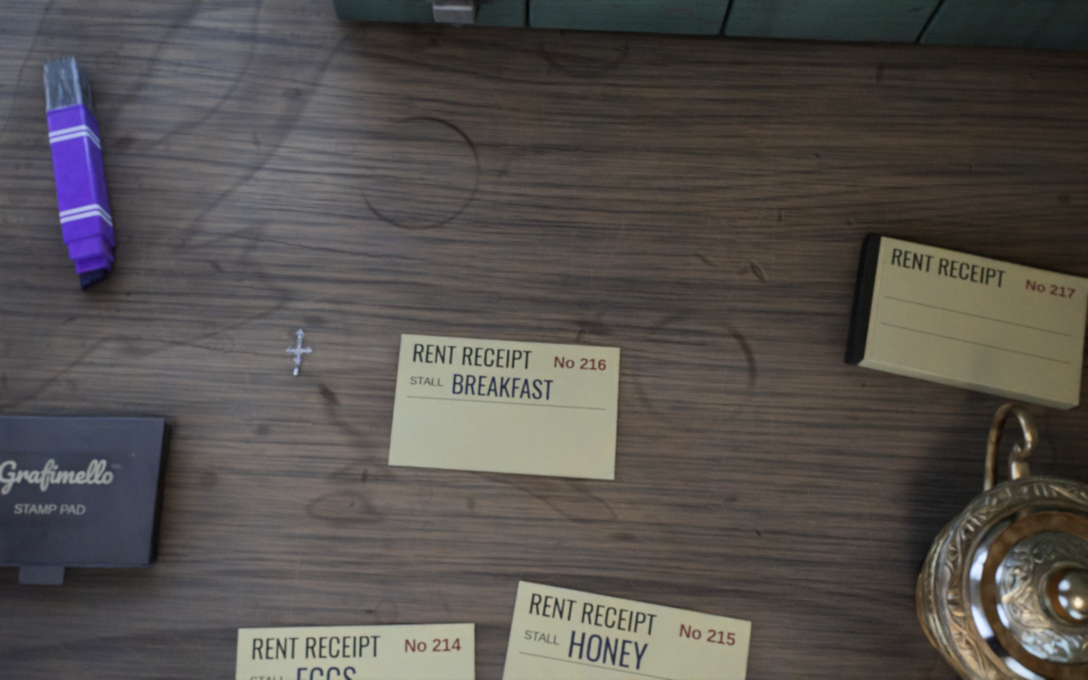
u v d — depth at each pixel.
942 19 0.622
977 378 0.582
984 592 0.477
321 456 0.584
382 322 0.606
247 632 0.557
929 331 0.589
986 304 0.593
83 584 0.565
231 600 0.563
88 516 0.561
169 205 0.626
